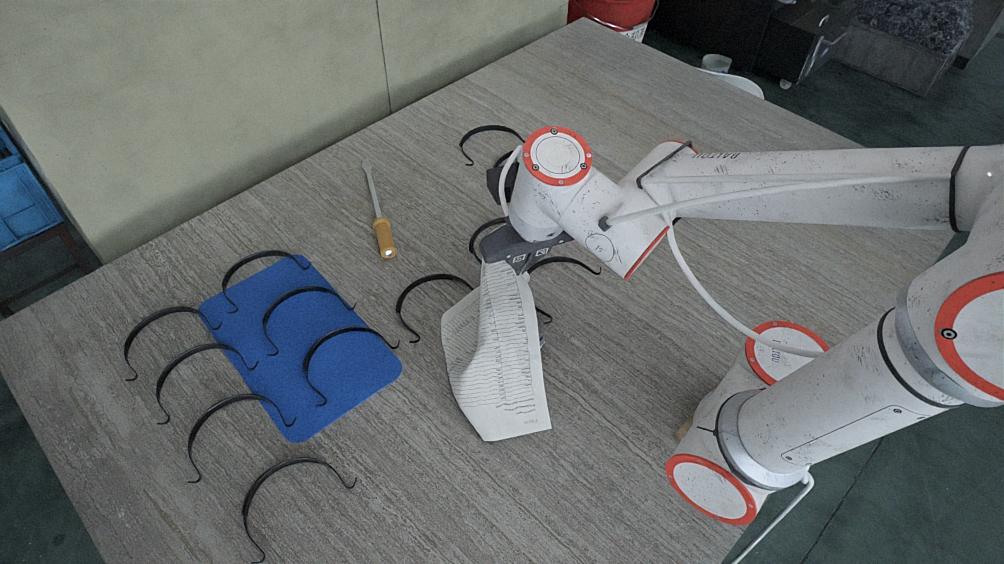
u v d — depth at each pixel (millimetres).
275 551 856
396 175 1379
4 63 995
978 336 417
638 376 1049
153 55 1160
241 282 1168
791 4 3103
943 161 539
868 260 1231
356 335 1093
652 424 991
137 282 1168
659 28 3452
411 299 1151
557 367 1059
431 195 1337
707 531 881
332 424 984
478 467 941
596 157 1429
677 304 1151
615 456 955
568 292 1167
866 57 3269
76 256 1646
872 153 588
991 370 425
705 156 714
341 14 1404
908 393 499
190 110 1274
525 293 993
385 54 1553
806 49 2975
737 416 705
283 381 1030
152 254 1216
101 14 1059
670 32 3416
